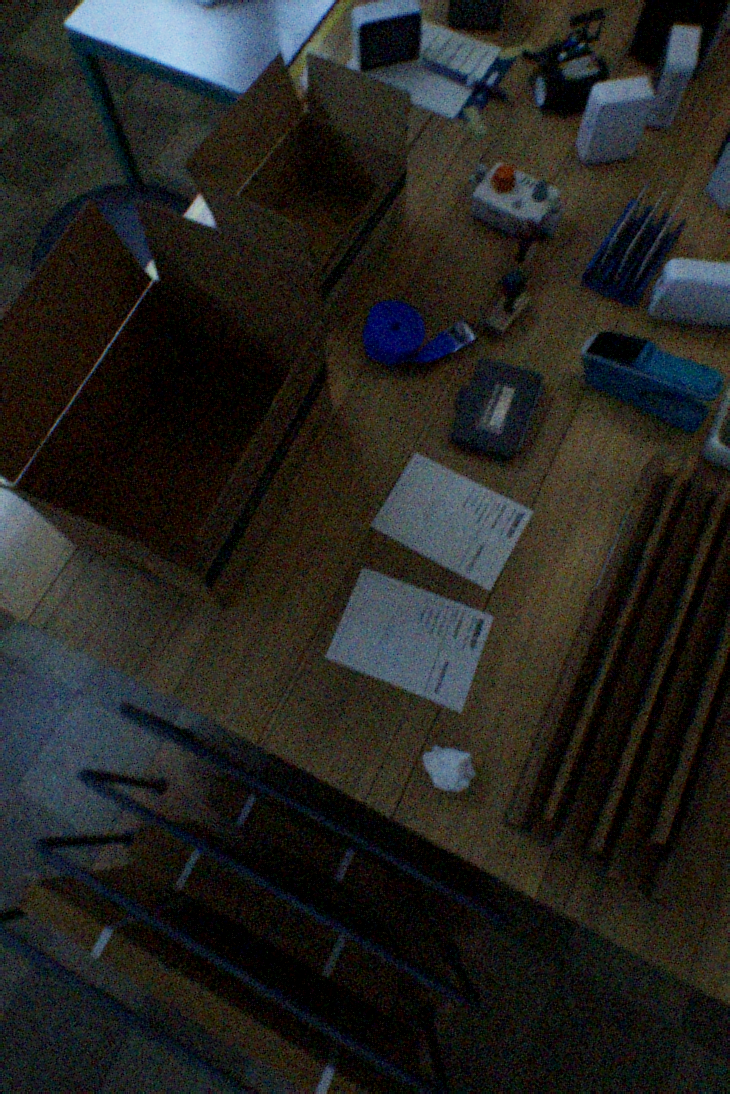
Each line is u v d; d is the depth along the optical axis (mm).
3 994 1455
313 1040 1035
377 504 821
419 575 789
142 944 1045
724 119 1006
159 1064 1403
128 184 1353
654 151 991
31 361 691
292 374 625
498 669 749
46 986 1456
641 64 1049
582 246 939
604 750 680
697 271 827
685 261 833
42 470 730
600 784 701
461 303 916
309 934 1152
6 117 2324
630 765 649
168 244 732
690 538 786
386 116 862
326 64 853
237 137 844
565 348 886
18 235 2151
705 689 691
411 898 1450
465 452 841
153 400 873
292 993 1203
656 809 678
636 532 791
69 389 729
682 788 641
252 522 753
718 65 1042
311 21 1202
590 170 984
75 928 1040
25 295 673
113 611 787
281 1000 992
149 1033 985
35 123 2310
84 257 714
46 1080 1402
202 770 1552
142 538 813
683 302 857
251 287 729
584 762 685
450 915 1437
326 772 719
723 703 691
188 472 841
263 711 743
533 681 743
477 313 909
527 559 791
